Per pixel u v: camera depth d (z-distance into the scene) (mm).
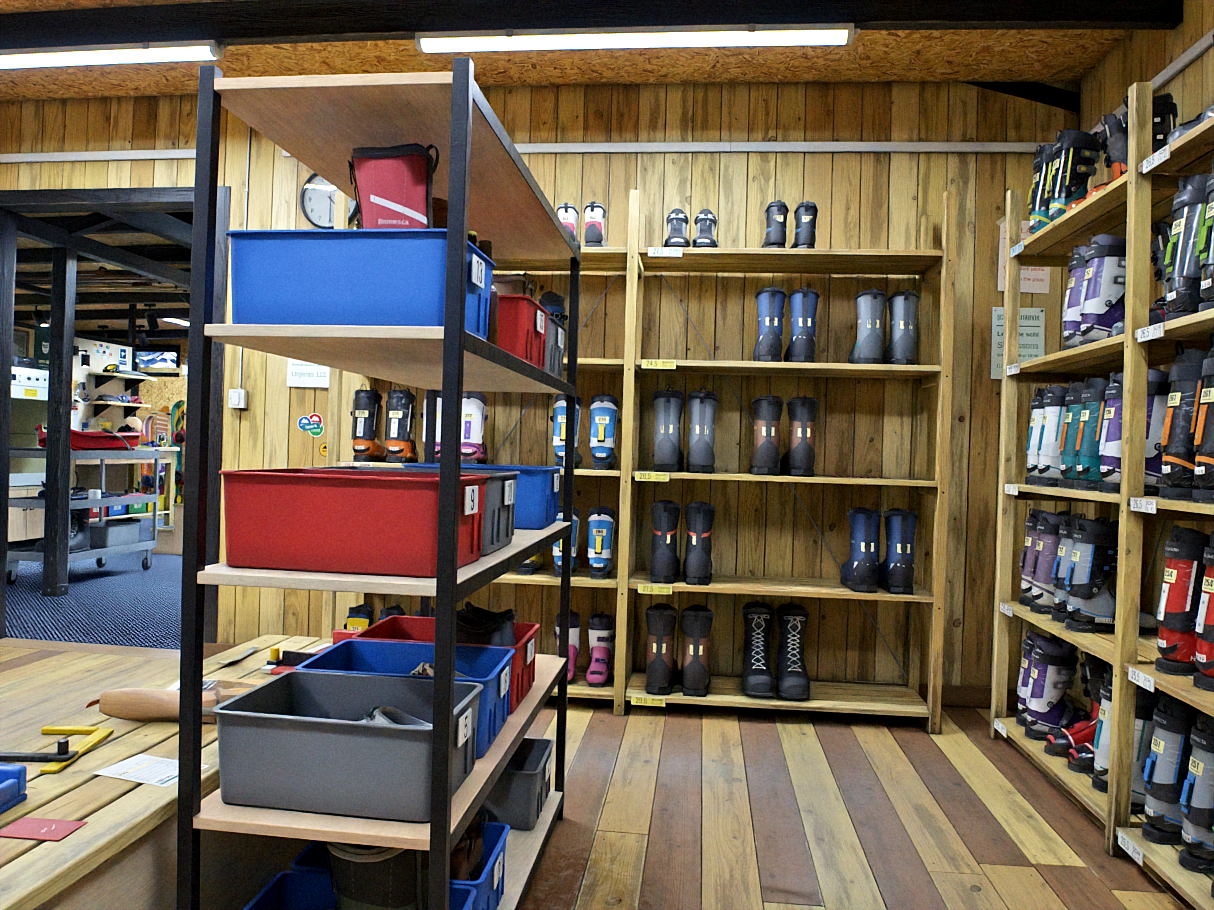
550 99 3907
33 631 4543
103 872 1244
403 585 1297
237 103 1385
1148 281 2290
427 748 1335
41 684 3583
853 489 3760
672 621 3494
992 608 3697
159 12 3230
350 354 1556
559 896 2034
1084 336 2731
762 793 2697
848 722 3449
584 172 3890
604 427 3527
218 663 2220
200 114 1332
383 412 3990
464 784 1508
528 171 1730
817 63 3592
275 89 1326
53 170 4176
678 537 3842
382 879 1361
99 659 4025
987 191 3699
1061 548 2874
